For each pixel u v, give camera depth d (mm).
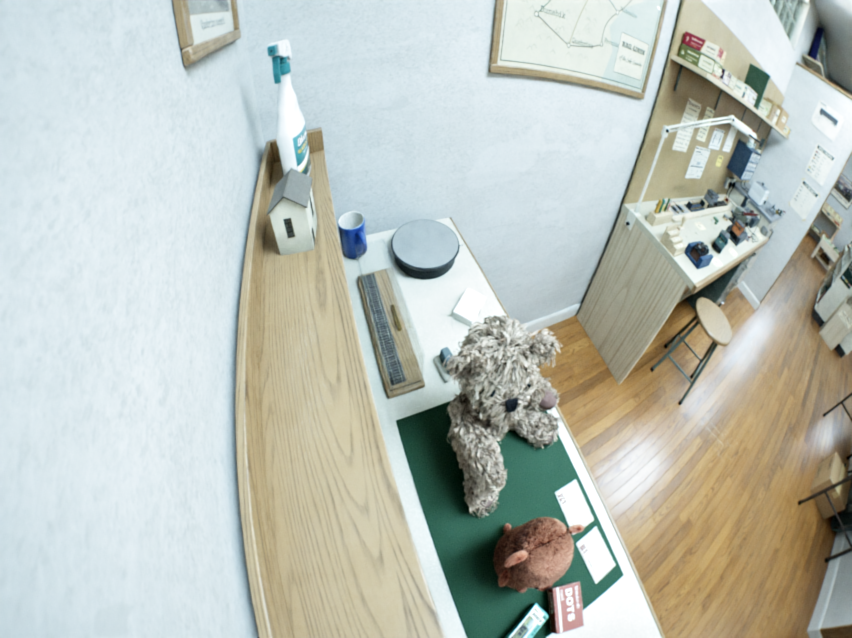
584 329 1919
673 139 1216
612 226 1536
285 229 452
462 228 1171
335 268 467
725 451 1350
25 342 55
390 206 997
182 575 121
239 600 170
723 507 1140
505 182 1101
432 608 220
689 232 1341
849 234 3161
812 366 1727
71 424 75
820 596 578
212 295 296
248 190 512
